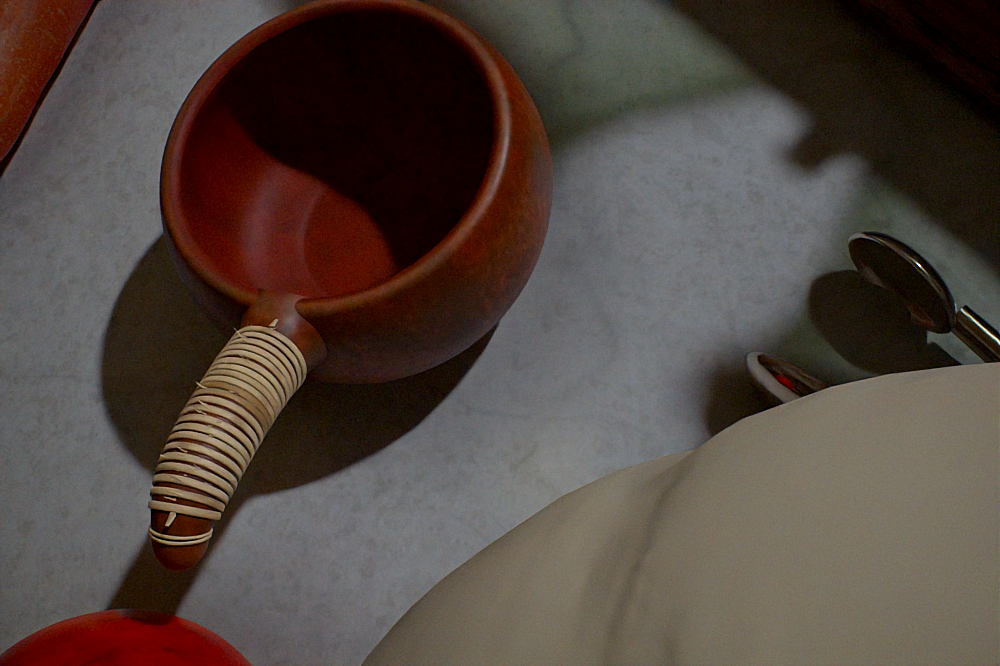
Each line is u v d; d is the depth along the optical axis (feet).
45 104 1.077
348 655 0.810
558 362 0.866
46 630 0.672
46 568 0.885
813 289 0.847
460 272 0.727
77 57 1.093
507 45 0.991
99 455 0.914
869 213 0.862
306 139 0.939
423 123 0.929
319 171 0.938
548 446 0.841
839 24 0.933
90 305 0.974
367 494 0.855
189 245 0.758
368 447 0.870
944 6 0.875
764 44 0.939
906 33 0.881
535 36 0.989
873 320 0.828
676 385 0.840
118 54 1.083
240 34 1.059
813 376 0.740
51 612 0.869
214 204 0.883
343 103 0.935
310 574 0.840
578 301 0.882
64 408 0.939
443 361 0.813
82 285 0.984
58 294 0.985
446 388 0.876
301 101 0.921
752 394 0.825
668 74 0.946
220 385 0.666
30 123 1.072
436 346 0.768
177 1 1.094
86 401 0.937
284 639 0.824
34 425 0.938
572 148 0.937
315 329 0.728
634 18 0.976
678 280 0.872
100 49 1.090
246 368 0.679
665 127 0.927
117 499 0.896
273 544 0.855
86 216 1.013
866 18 0.911
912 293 0.820
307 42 0.859
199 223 0.853
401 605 0.817
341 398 0.890
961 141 0.869
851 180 0.875
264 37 0.820
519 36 0.992
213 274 0.744
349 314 0.718
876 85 0.903
